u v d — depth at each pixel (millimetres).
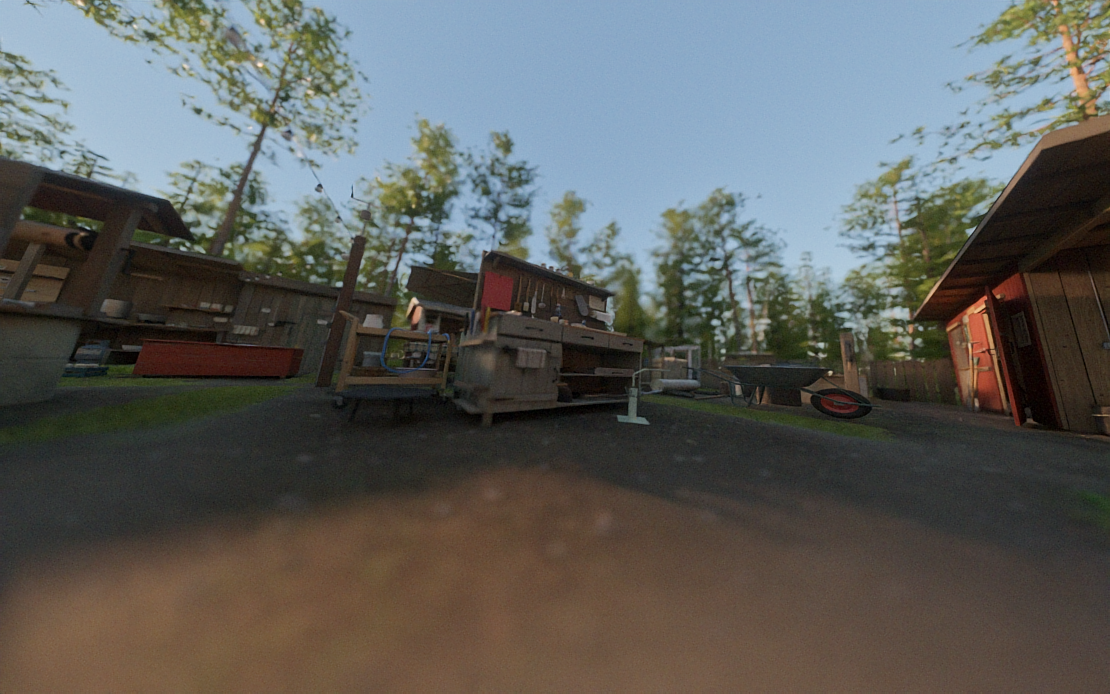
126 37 7301
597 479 738
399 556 413
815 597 379
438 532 475
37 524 438
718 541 494
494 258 1843
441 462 797
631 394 1661
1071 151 1425
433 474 712
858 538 528
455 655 279
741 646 304
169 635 282
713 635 315
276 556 399
